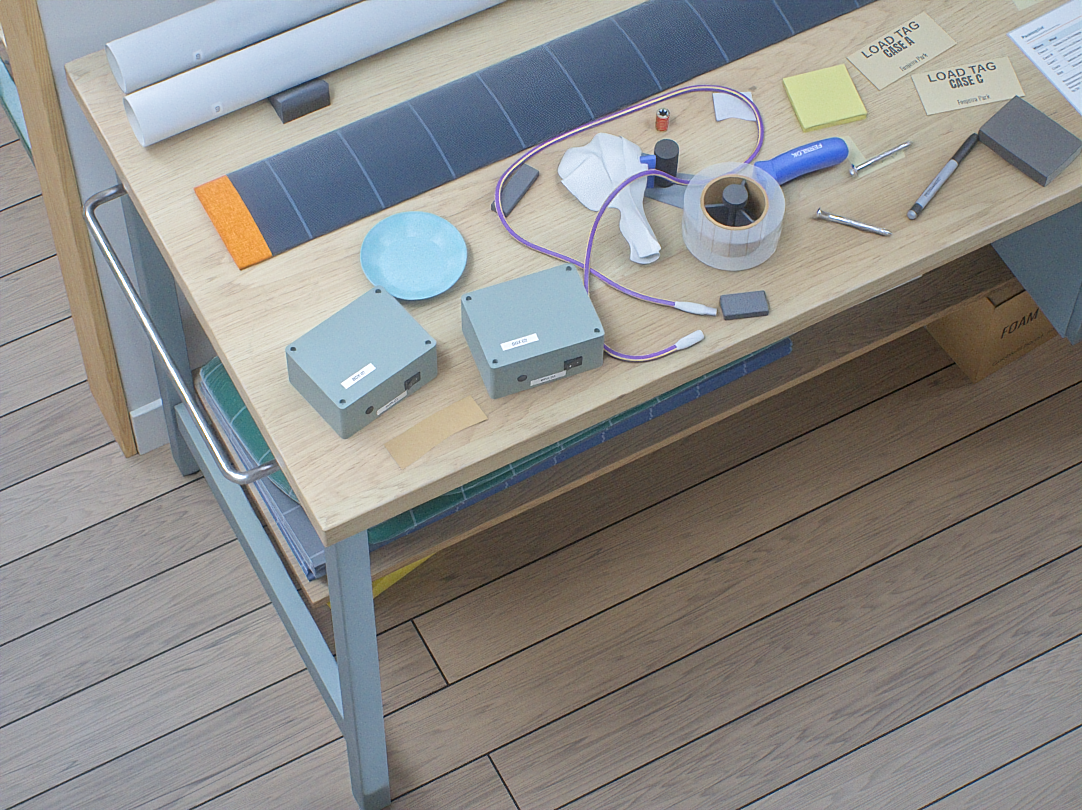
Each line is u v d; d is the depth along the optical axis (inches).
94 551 145.62
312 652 133.70
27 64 121.44
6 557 145.34
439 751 139.45
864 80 119.82
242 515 137.93
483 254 114.30
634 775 138.87
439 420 109.69
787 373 142.34
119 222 132.13
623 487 148.32
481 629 143.38
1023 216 116.35
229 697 140.96
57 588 144.35
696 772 139.02
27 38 118.20
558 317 109.72
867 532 146.99
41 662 141.92
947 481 148.84
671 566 145.65
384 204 115.38
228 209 114.77
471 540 146.34
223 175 116.22
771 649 142.98
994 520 147.52
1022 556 146.31
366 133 117.25
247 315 112.40
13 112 152.98
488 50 120.44
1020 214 116.05
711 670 142.25
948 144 117.91
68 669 141.72
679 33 120.43
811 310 113.19
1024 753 139.89
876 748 139.92
